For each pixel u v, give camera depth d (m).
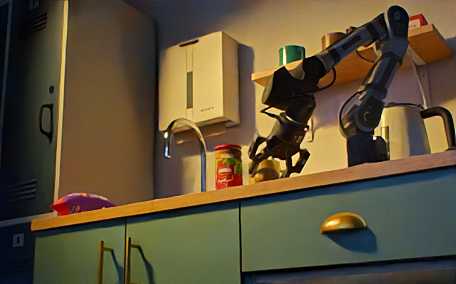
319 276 1.313
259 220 1.385
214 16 2.341
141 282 1.539
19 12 2.240
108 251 1.605
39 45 2.135
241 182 1.578
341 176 1.282
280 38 2.151
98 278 1.561
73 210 1.766
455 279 1.440
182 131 2.239
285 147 1.422
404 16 1.491
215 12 2.342
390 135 1.513
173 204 1.516
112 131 2.174
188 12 2.420
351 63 1.825
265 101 1.354
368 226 1.241
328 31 2.049
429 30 1.641
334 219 1.262
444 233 1.156
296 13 2.135
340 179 1.282
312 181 1.317
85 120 2.074
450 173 1.172
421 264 1.200
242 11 2.270
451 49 1.781
